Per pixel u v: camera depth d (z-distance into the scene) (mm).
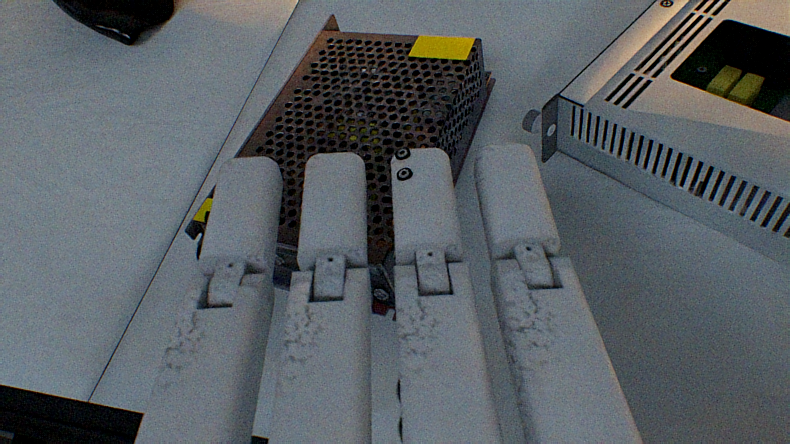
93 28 410
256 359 92
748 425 183
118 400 241
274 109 271
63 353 263
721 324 204
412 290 96
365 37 290
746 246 220
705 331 204
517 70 311
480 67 277
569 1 338
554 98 238
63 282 291
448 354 85
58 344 267
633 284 221
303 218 110
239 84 363
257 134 263
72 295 284
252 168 118
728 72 246
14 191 347
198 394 81
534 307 92
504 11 346
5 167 365
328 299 99
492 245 107
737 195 232
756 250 216
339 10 389
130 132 357
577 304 92
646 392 196
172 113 360
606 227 239
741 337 200
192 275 274
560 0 340
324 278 100
